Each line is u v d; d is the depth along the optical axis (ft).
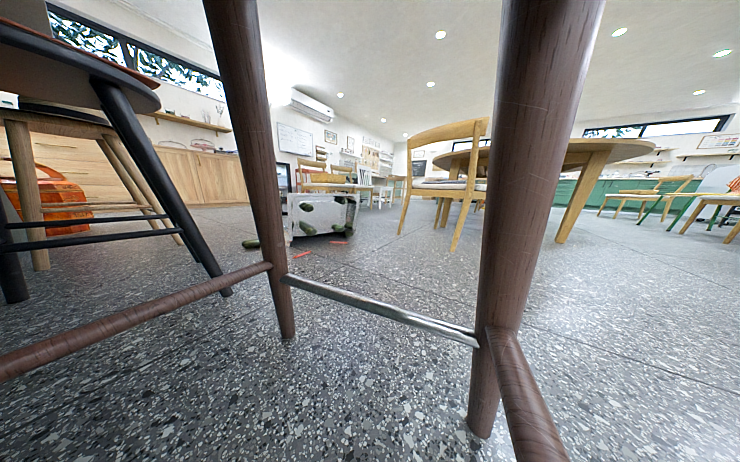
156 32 6.317
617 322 1.477
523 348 1.198
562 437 0.764
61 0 4.959
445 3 5.375
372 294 1.751
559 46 0.237
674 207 11.195
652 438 0.771
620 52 6.973
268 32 6.608
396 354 1.123
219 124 7.936
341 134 14.468
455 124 2.624
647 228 6.106
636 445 0.747
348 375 0.987
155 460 0.663
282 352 1.110
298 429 0.761
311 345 1.166
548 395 0.922
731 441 0.770
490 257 0.414
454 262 2.611
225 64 0.457
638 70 7.925
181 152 6.485
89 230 3.571
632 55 7.100
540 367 1.070
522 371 0.351
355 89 10.225
